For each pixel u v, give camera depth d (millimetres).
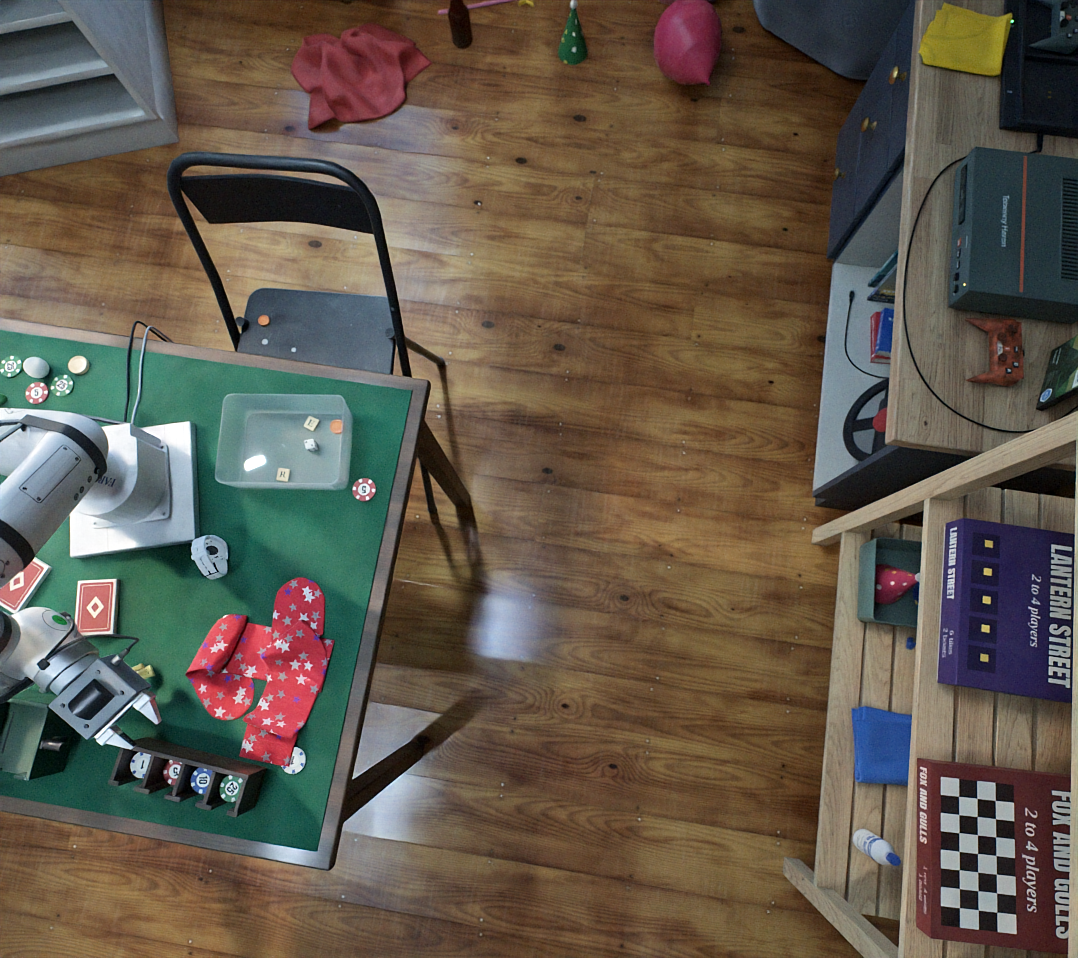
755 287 1882
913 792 1099
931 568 1168
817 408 1812
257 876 1618
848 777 1445
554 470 1794
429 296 1897
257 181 1144
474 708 1682
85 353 1080
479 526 1769
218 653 962
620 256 1908
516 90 2018
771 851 1605
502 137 1989
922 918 1040
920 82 1351
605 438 1808
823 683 1676
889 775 1419
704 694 1677
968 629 1084
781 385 1826
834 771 1447
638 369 1843
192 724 968
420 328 1879
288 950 1585
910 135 1340
